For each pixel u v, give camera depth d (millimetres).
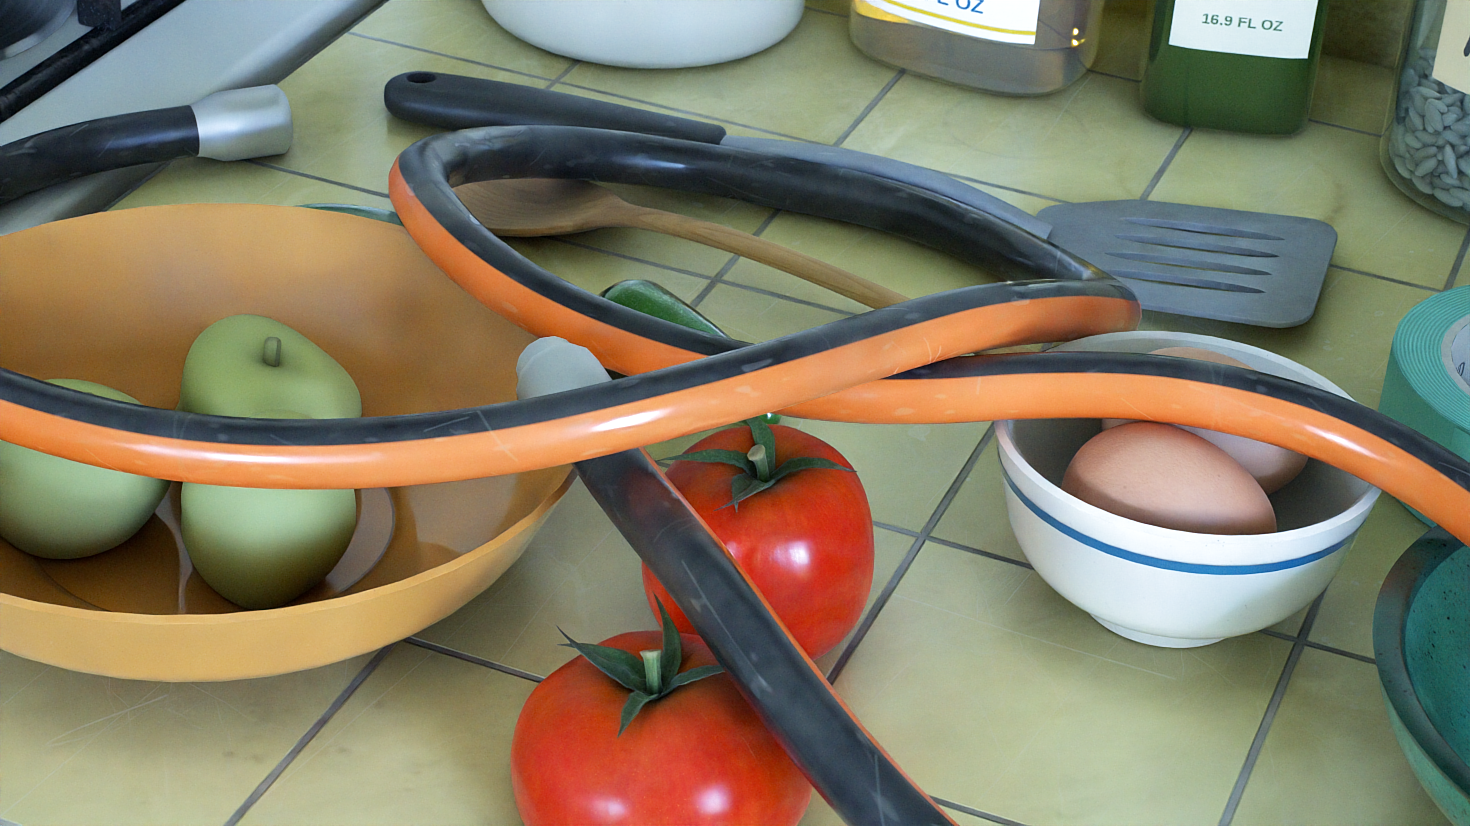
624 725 651
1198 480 729
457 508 781
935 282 932
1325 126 1051
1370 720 747
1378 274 956
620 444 692
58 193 944
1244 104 1032
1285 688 756
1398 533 823
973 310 747
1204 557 718
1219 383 738
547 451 687
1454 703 706
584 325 768
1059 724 737
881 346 723
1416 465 721
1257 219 965
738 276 928
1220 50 1022
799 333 717
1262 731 740
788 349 709
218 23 1063
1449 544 726
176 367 832
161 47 1042
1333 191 1006
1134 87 1069
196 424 699
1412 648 697
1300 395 735
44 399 709
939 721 735
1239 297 917
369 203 954
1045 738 732
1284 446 739
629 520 686
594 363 738
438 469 688
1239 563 720
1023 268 915
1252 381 738
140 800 690
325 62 1045
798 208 961
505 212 941
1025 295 766
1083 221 967
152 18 1076
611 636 758
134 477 742
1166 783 719
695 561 665
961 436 853
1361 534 821
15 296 820
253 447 693
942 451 845
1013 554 802
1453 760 650
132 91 1010
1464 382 826
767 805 655
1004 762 722
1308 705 751
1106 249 948
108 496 740
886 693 744
